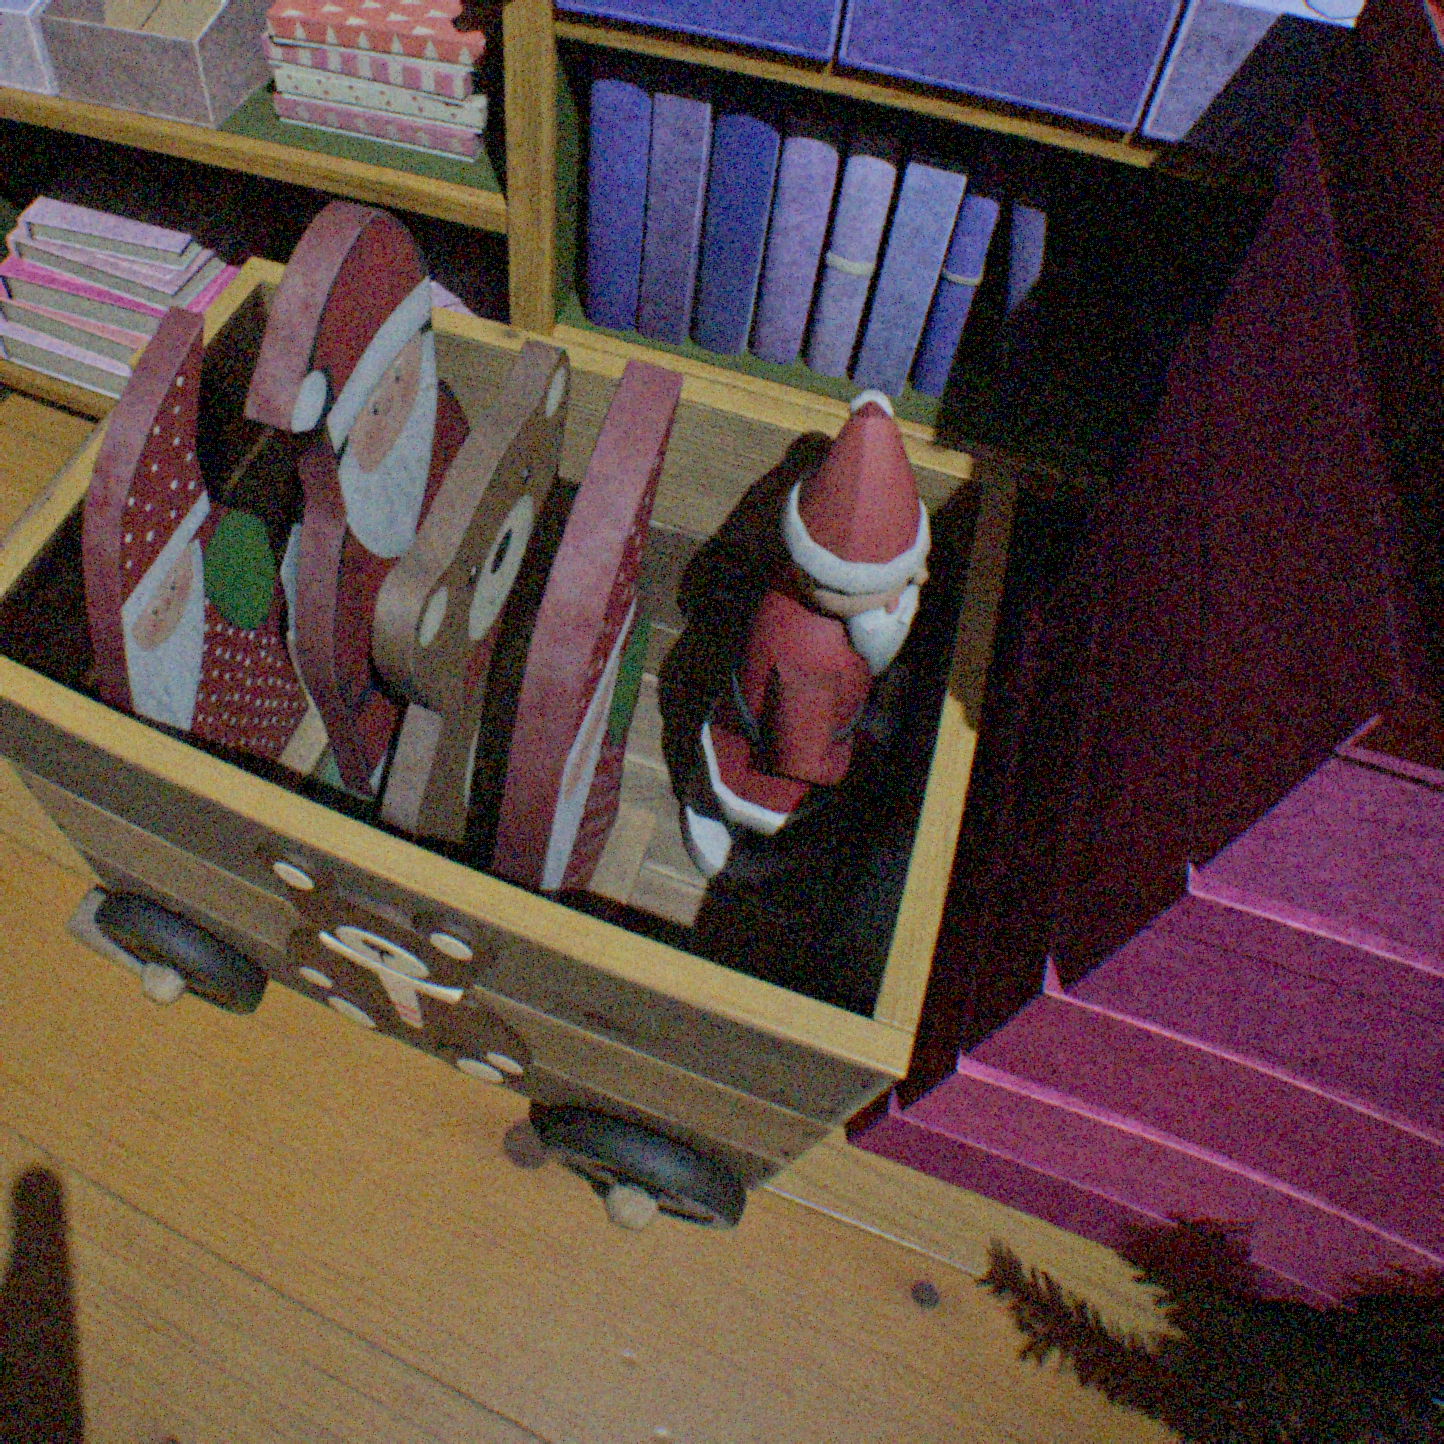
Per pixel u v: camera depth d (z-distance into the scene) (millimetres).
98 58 857
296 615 650
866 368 776
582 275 884
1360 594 300
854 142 670
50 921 893
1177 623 455
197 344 606
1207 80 509
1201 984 405
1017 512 996
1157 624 492
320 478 601
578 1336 679
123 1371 671
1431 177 327
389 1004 680
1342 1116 426
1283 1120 459
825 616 605
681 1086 563
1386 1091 406
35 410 1308
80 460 676
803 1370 659
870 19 569
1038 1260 692
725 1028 463
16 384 1251
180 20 872
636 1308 688
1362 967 348
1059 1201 664
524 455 612
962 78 568
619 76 691
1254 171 535
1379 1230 490
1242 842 339
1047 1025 490
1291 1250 564
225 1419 653
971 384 788
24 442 1274
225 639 728
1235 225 663
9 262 1177
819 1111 502
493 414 597
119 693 638
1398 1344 582
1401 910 328
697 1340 674
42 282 1150
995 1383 649
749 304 783
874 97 606
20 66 901
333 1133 776
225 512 685
